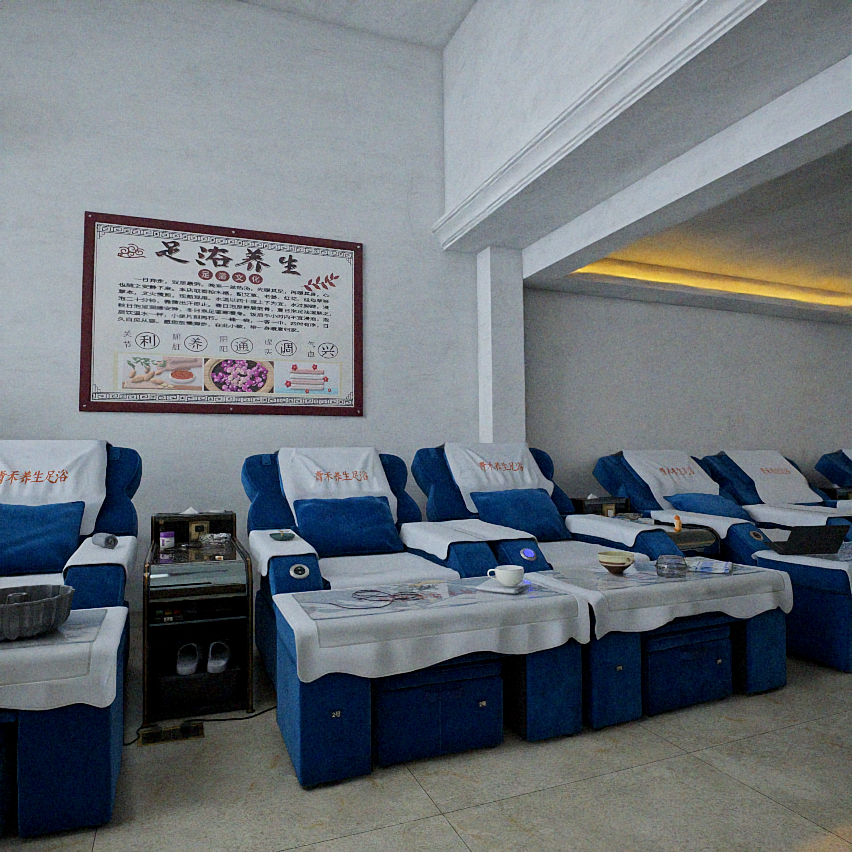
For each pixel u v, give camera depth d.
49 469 2.640
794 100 2.225
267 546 2.293
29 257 3.146
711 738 1.910
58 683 1.409
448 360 3.996
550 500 3.312
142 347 3.318
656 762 1.767
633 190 3.042
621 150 2.706
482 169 3.540
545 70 2.930
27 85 3.176
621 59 2.267
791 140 2.239
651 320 4.633
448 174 3.991
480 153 3.566
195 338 3.422
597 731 1.979
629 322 4.555
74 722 1.431
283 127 3.673
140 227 3.343
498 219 3.504
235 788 1.645
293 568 2.156
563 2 2.791
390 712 1.752
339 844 1.401
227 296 3.497
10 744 1.481
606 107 2.445
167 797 1.597
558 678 1.915
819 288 5.069
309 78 3.747
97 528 2.596
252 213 3.580
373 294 3.830
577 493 4.310
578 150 2.707
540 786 1.648
